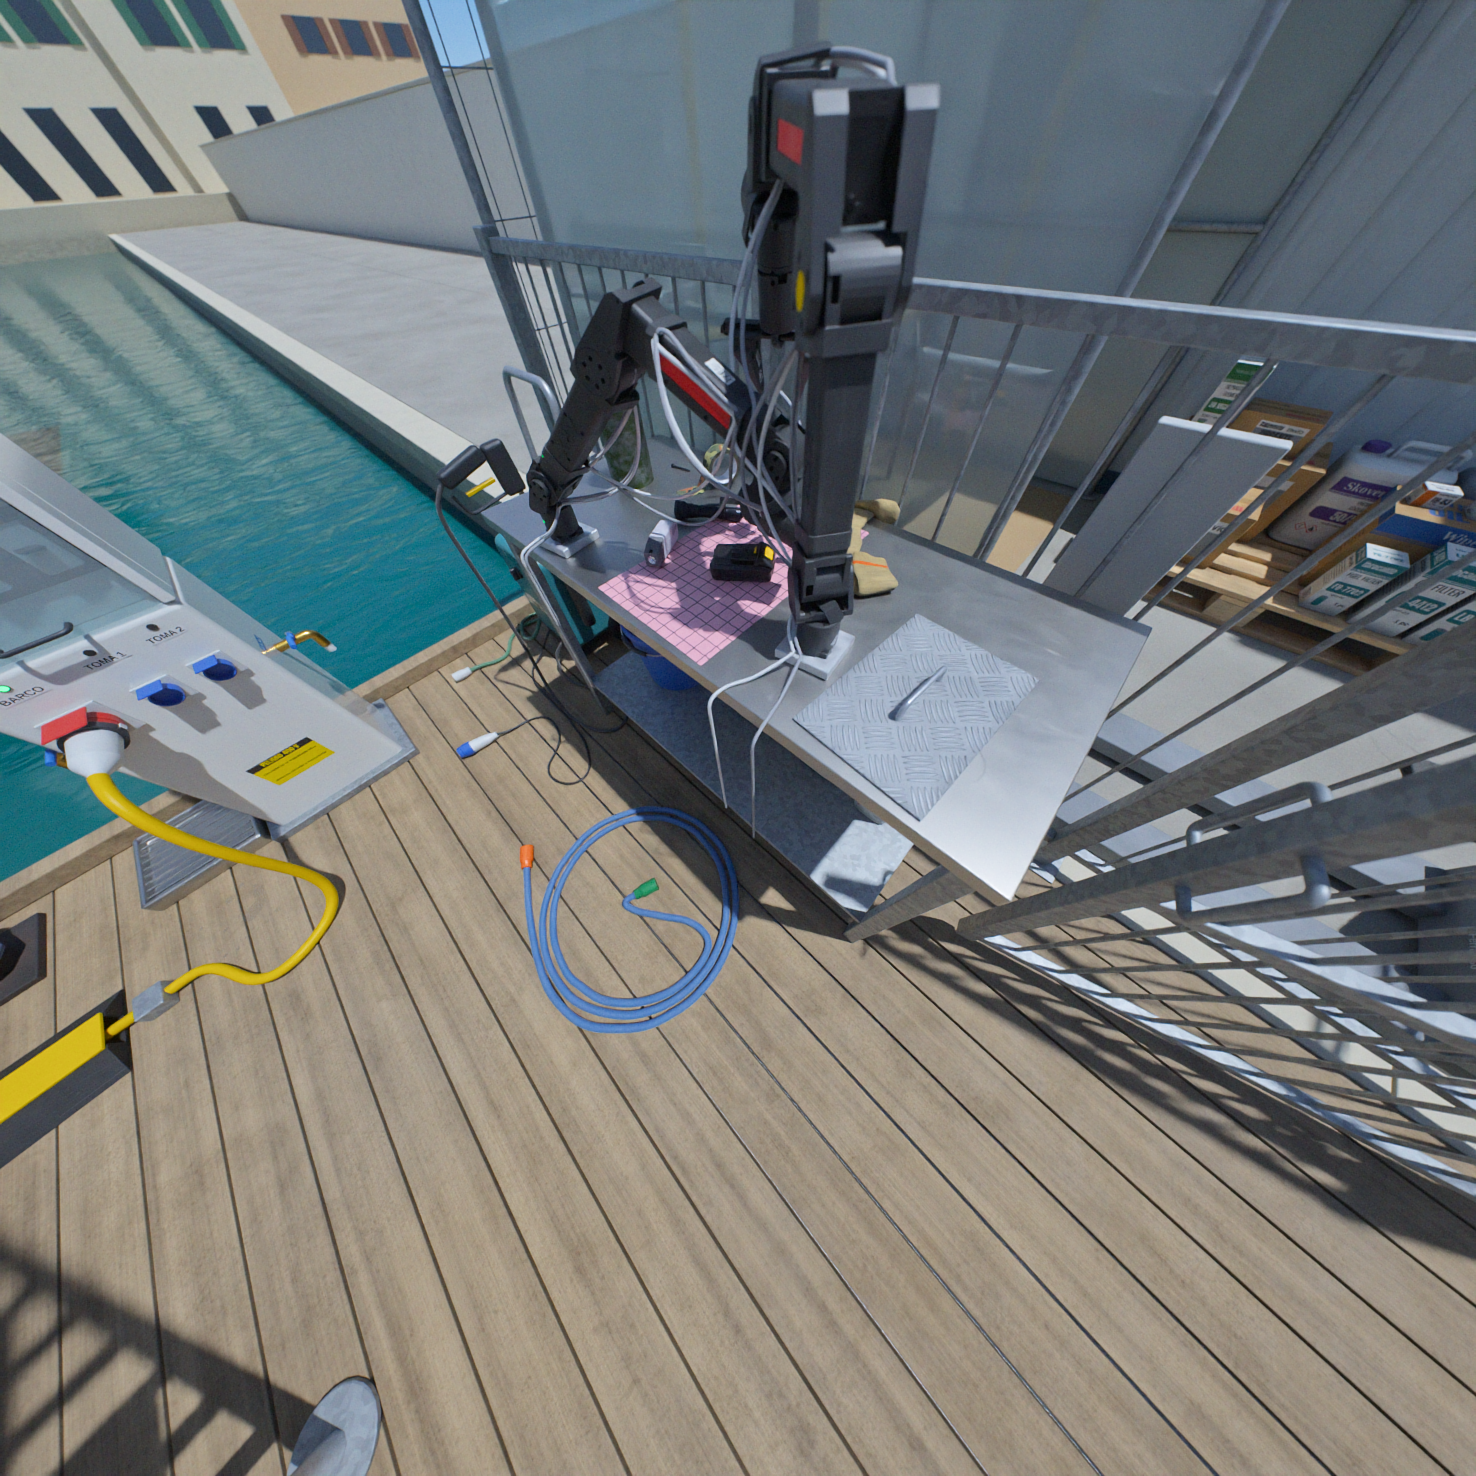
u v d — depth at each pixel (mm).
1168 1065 913
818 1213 807
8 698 799
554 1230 807
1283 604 1549
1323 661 1550
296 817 1314
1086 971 849
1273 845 398
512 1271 779
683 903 1148
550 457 638
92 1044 972
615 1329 736
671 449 1049
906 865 1184
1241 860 422
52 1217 843
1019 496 815
